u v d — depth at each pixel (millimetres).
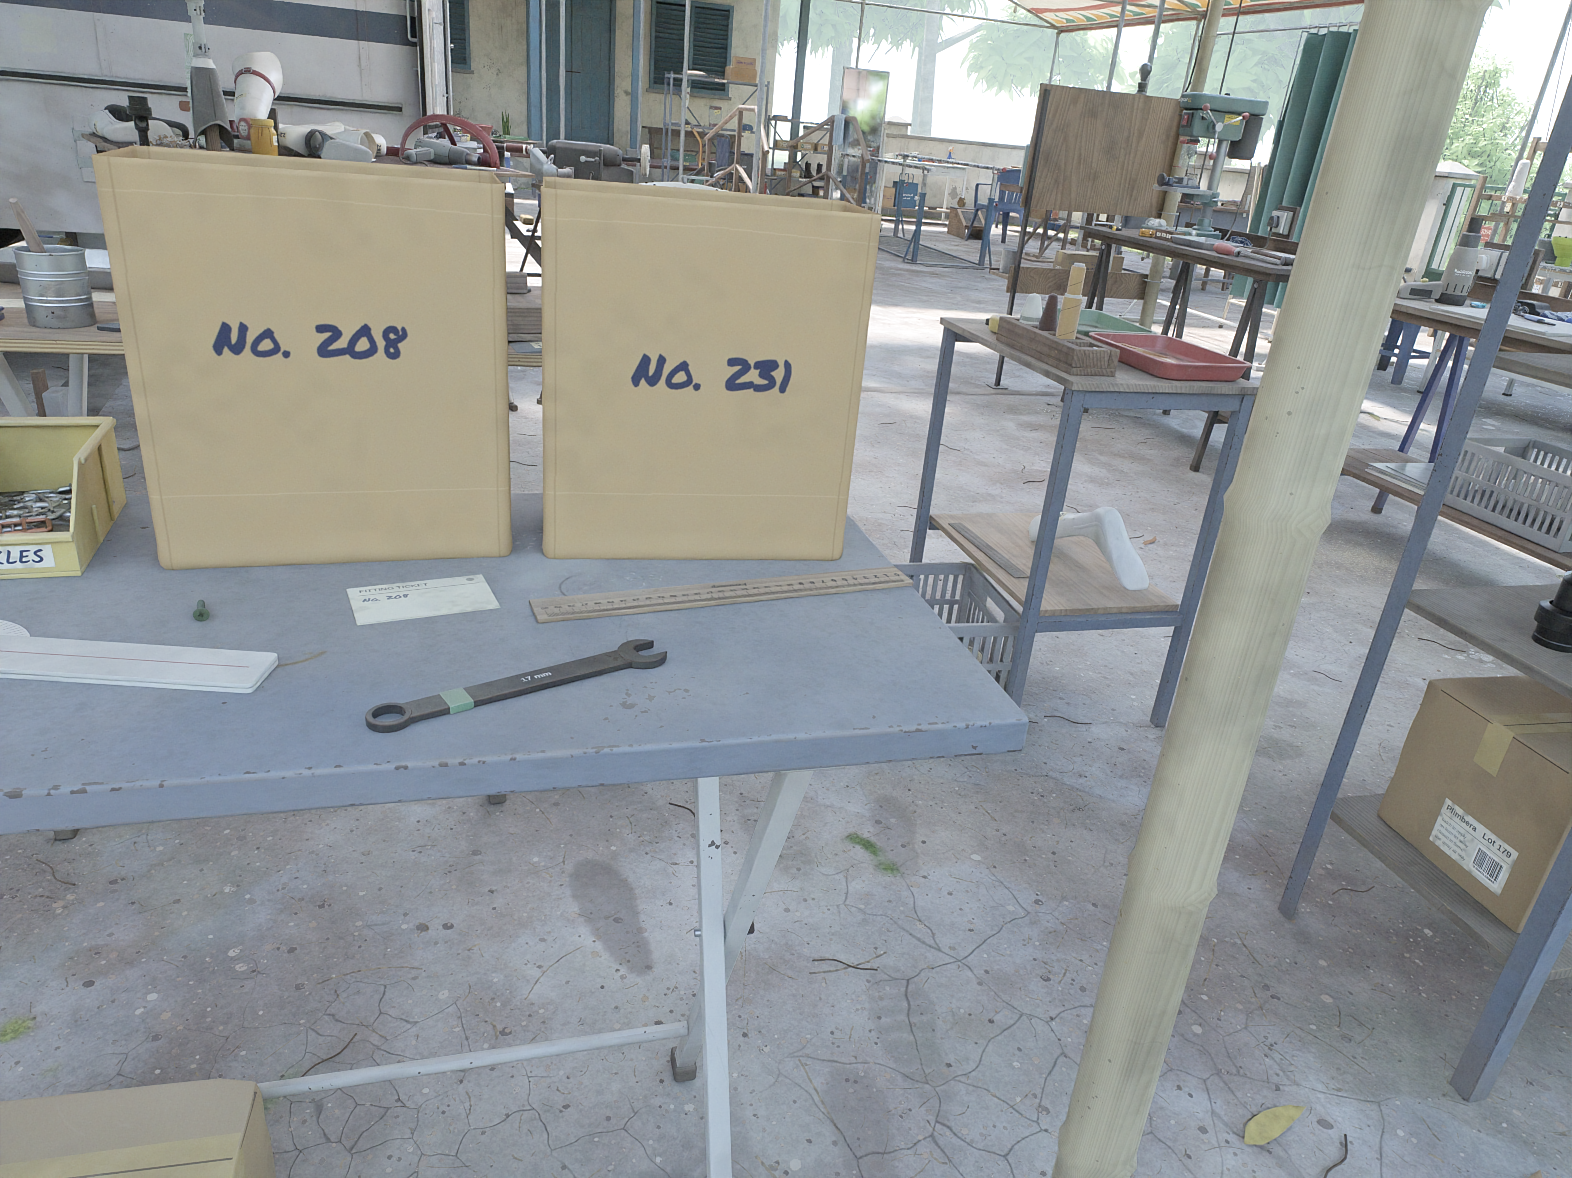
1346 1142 1318
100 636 693
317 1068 1289
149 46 4203
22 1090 1226
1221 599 736
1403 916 1741
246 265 725
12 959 1401
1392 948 1666
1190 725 775
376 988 1410
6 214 4307
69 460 876
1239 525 715
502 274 780
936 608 2707
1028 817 1903
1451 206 9556
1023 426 4529
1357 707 1554
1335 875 1827
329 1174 1166
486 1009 1395
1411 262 9803
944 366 2372
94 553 804
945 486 3654
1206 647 752
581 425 833
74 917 1478
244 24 4255
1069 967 1564
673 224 783
